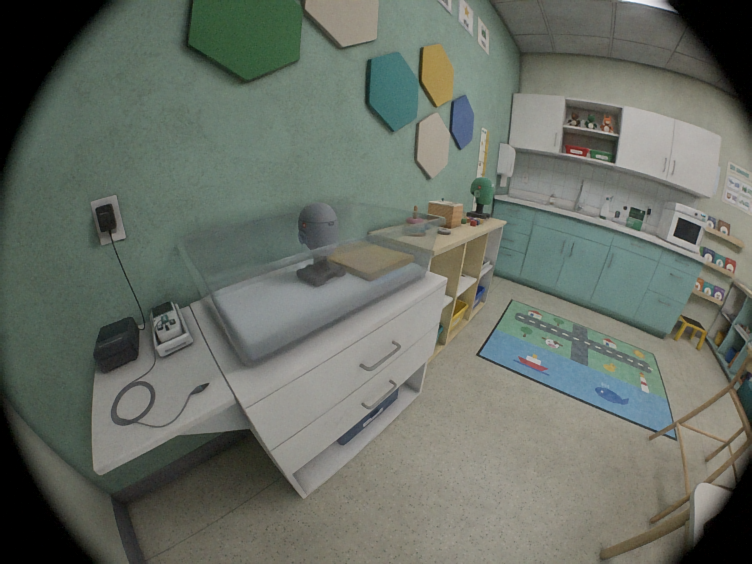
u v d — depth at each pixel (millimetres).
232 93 492
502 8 1199
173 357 420
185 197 519
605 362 1383
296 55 546
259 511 641
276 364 448
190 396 345
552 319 1903
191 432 357
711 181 976
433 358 1421
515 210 2227
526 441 950
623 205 1872
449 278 1328
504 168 2144
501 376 1348
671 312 1437
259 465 813
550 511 634
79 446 344
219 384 383
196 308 596
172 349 423
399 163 1126
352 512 694
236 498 664
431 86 1049
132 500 486
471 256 1576
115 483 440
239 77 474
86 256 349
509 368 1402
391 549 575
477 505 711
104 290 406
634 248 1578
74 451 325
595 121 1743
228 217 638
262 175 671
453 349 1572
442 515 686
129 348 366
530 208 2147
